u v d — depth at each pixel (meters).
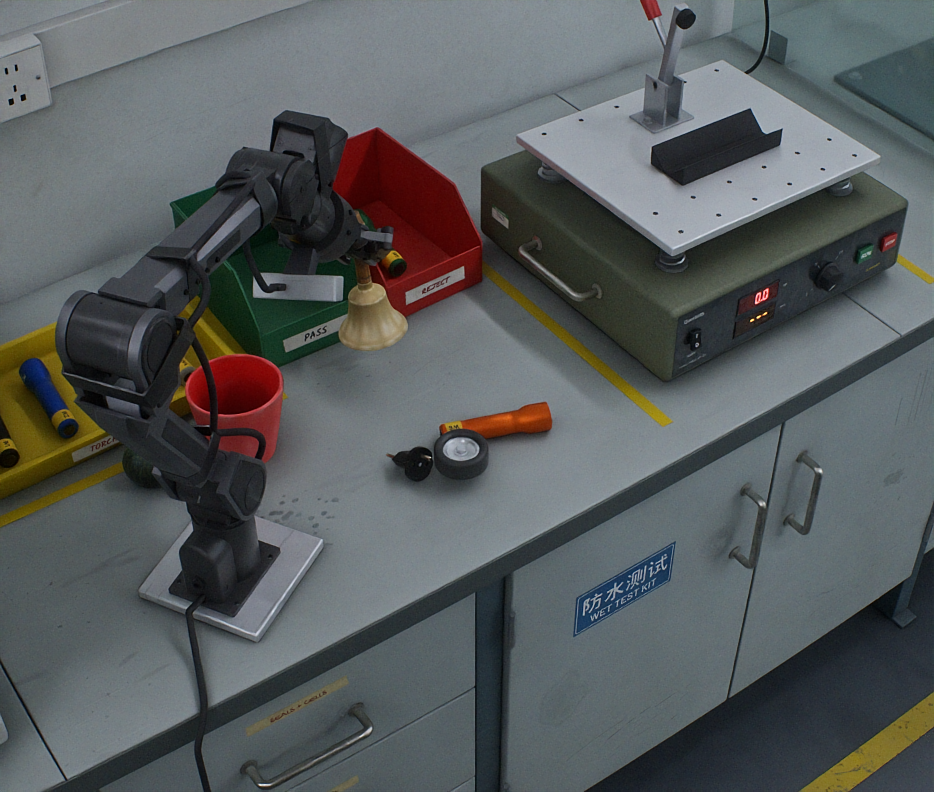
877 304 1.844
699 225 1.667
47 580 1.494
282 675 1.411
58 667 1.407
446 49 2.098
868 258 1.812
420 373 1.743
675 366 1.690
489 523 1.558
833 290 1.774
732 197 1.711
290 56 1.941
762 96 1.895
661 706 2.060
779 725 2.308
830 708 2.331
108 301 1.154
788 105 1.878
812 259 1.743
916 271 1.898
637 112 1.859
